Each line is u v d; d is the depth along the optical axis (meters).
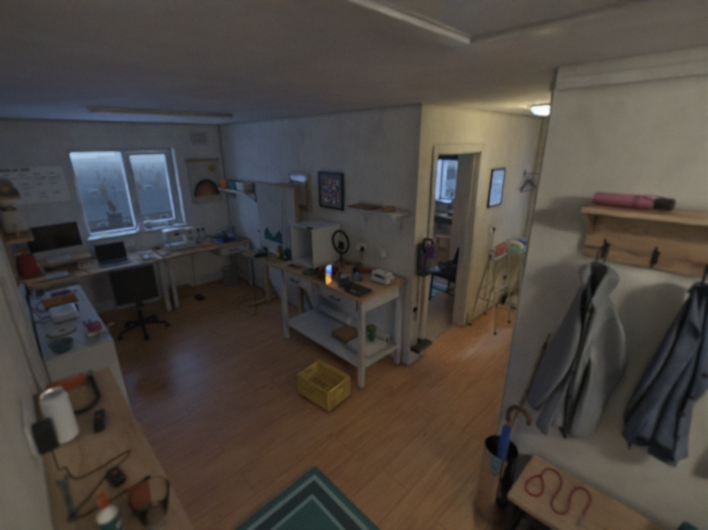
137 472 0.971
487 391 3.100
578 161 1.492
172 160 4.966
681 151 1.261
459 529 1.998
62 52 1.150
